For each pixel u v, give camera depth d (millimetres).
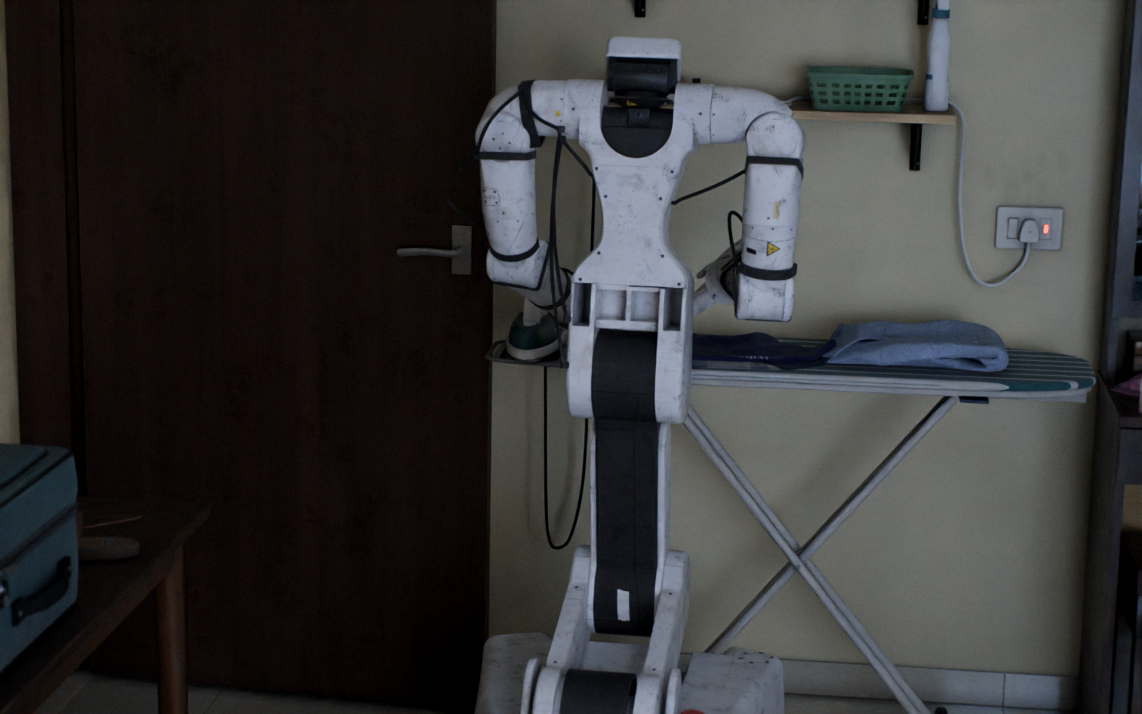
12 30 4939
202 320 4966
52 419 5111
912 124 4891
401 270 4840
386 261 4844
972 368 4578
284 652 5080
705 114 3929
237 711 5005
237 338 4956
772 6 4874
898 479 5055
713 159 4954
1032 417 4995
